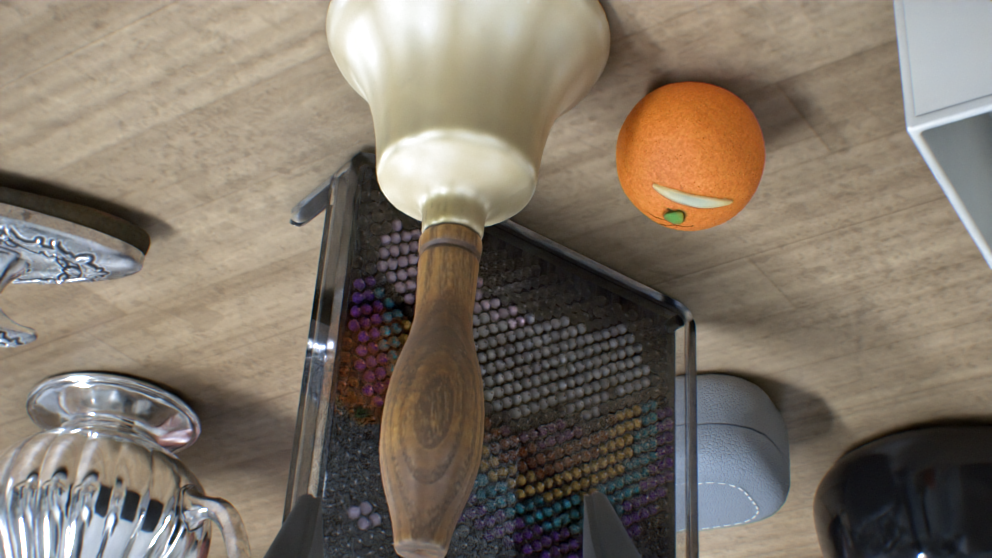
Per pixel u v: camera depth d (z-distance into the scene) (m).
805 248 0.541
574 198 0.523
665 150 0.446
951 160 0.403
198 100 0.490
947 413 0.635
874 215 0.522
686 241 0.541
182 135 0.506
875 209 0.519
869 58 0.456
